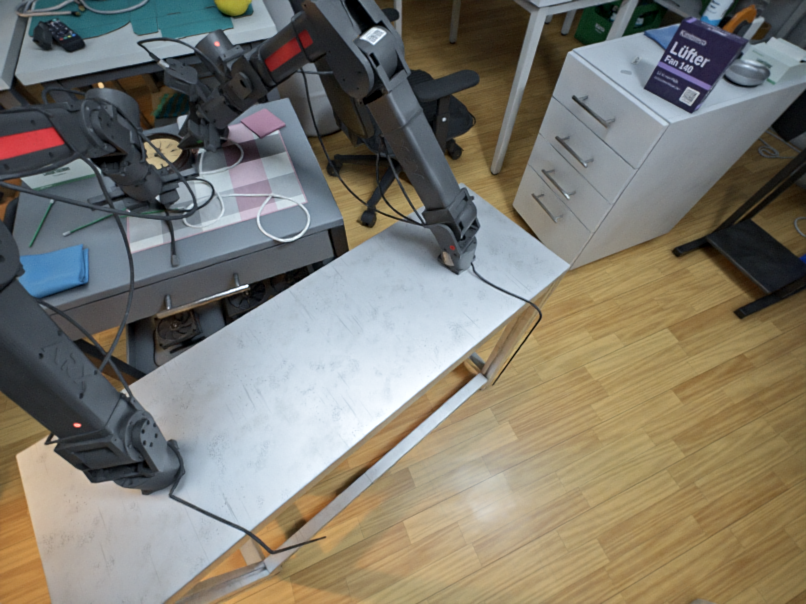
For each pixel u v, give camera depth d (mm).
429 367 592
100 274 641
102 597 443
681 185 1290
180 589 448
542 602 1022
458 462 1210
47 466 520
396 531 1111
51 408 358
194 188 751
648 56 1130
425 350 608
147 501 496
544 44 2652
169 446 494
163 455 464
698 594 1028
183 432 542
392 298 661
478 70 2474
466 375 1364
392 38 470
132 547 469
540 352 1410
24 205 730
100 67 945
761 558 1070
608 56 1131
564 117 1256
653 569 1058
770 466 1197
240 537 474
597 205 1250
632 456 1216
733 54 848
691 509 1136
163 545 470
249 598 1030
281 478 510
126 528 480
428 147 534
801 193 1848
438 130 1390
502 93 2329
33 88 2394
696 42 892
